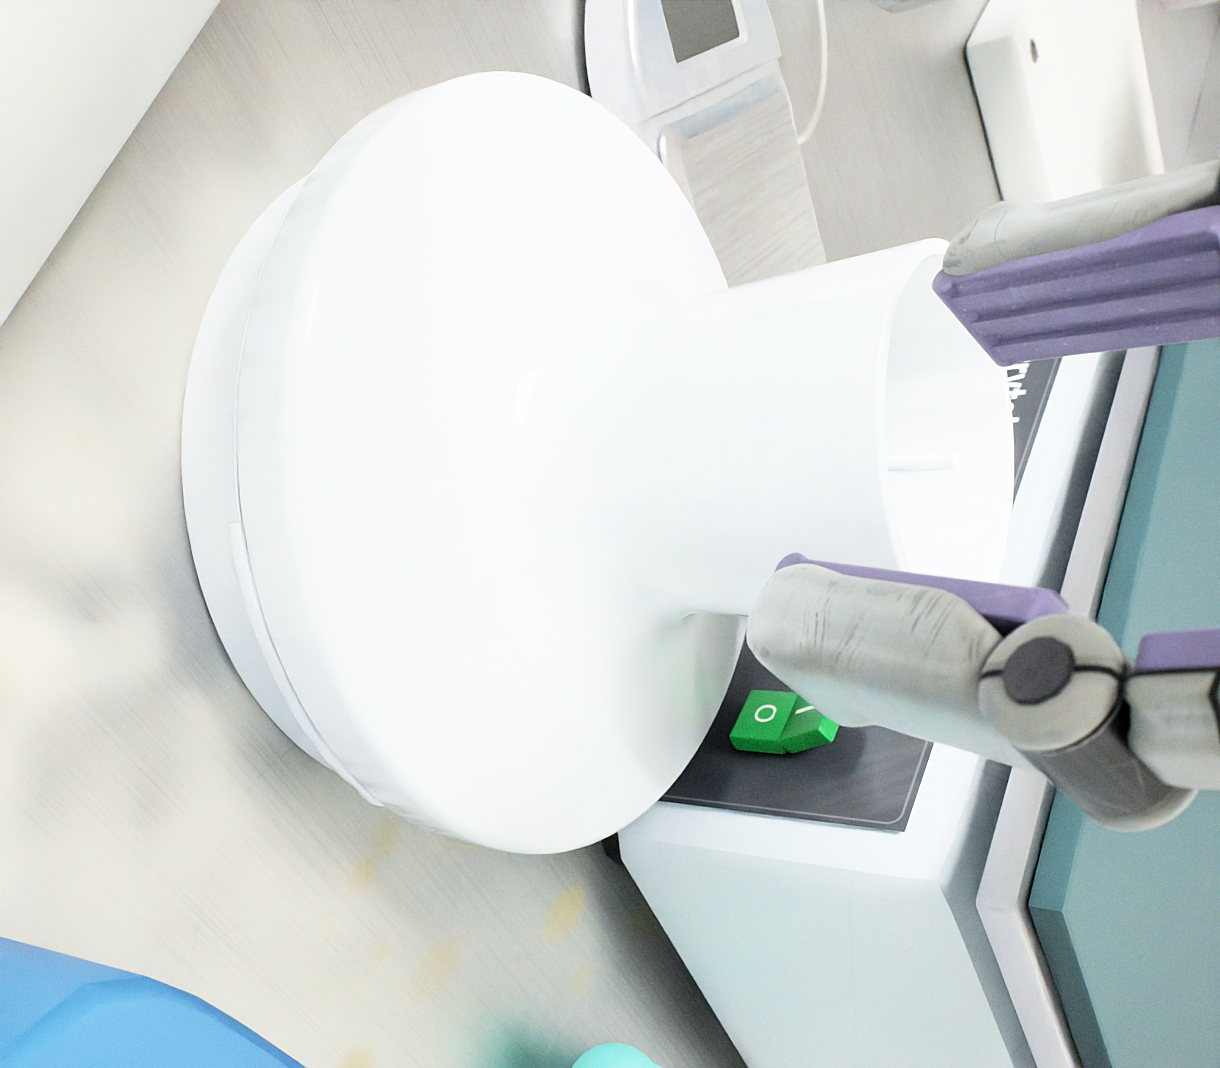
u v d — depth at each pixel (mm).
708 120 279
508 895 238
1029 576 252
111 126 144
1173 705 89
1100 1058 207
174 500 178
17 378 159
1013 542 259
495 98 188
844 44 380
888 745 227
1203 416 296
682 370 168
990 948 218
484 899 232
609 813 207
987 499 190
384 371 164
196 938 179
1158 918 239
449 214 175
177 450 179
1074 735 93
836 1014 244
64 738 163
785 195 309
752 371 160
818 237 324
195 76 183
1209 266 117
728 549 166
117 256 172
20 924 158
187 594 180
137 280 174
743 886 229
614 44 258
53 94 130
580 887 257
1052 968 196
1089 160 544
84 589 166
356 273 163
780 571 130
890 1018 235
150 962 173
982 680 101
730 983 257
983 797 218
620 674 199
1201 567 288
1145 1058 227
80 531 166
